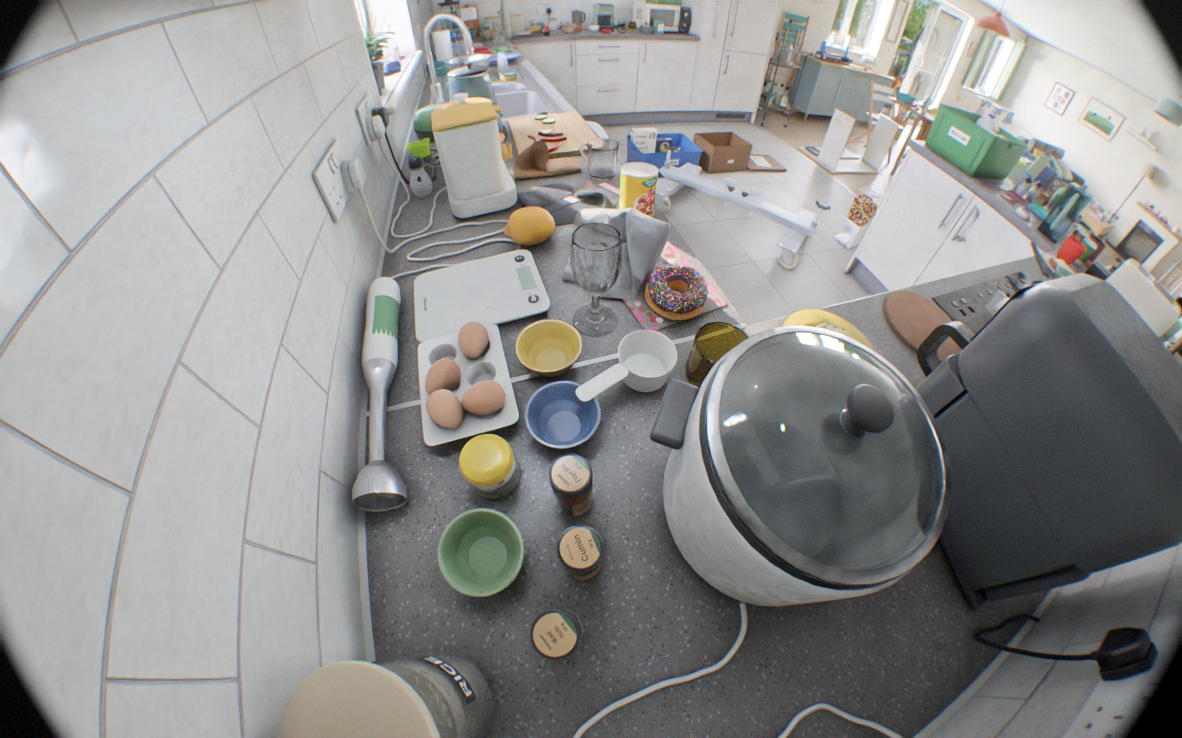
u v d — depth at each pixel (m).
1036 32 2.882
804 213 2.241
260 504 0.239
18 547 0.056
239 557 0.197
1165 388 0.146
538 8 2.747
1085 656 0.146
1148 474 0.131
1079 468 0.192
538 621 0.269
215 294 0.232
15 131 0.060
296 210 0.382
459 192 0.715
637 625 0.341
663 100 3.295
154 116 0.157
